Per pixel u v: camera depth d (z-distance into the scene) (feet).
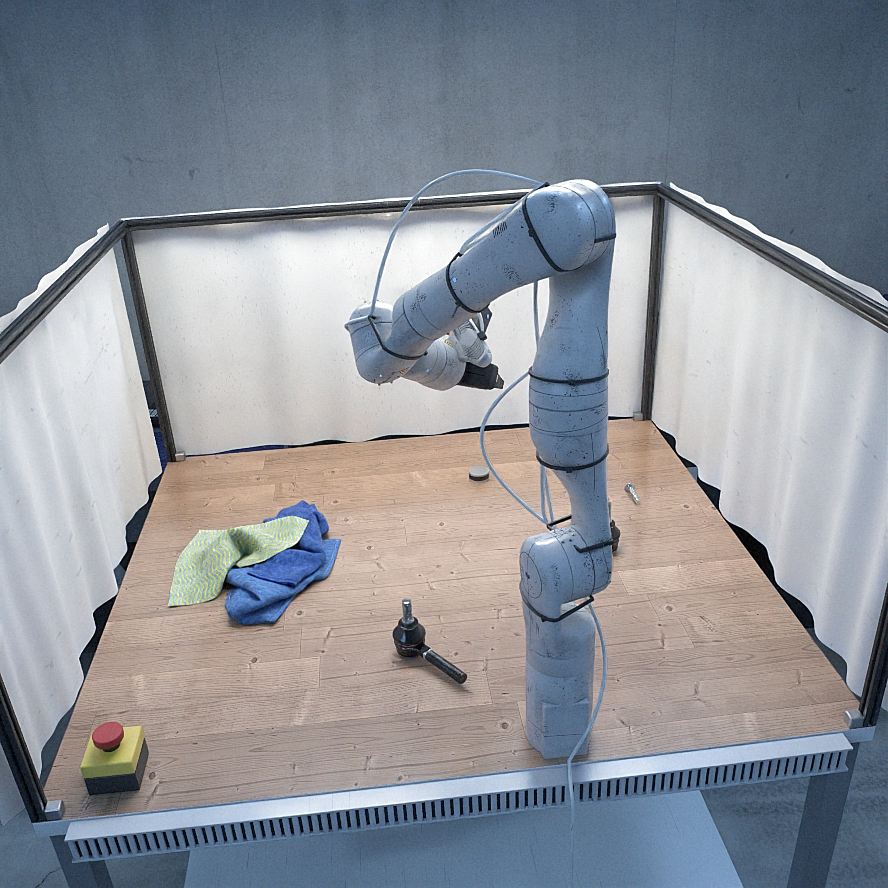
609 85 8.563
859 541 4.117
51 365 4.549
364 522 5.778
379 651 4.617
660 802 6.352
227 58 8.084
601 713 4.143
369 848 6.118
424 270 6.334
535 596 3.562
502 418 6.979
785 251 4.446
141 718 4.249
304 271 6.256
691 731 4.014
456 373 4.121
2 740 3.492
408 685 4.376
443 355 4.006
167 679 4.493
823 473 4.419
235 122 8.341
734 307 5.356
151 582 5.273
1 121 8.107
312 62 8.180
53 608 4.233
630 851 5.998
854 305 3.778
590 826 6.197
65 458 4.703
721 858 5.912
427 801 3.751
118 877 6.857
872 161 9.189
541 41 8.315
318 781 3.854
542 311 6.583
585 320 3.185
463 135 8.626
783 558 4.875
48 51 7.891
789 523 4.768
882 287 9.857
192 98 8.204
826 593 4.413
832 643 4.447
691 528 5.532
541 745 3.919
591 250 2.969
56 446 4.624
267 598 4.873
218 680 4.470
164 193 8.561
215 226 6.060
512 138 8.690
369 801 3.756
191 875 5.982
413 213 6.159
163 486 6.345
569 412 3.201
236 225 6.094
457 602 4.963
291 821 3.740
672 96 8.674
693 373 6.043
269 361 6.558
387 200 6.116
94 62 7.974
